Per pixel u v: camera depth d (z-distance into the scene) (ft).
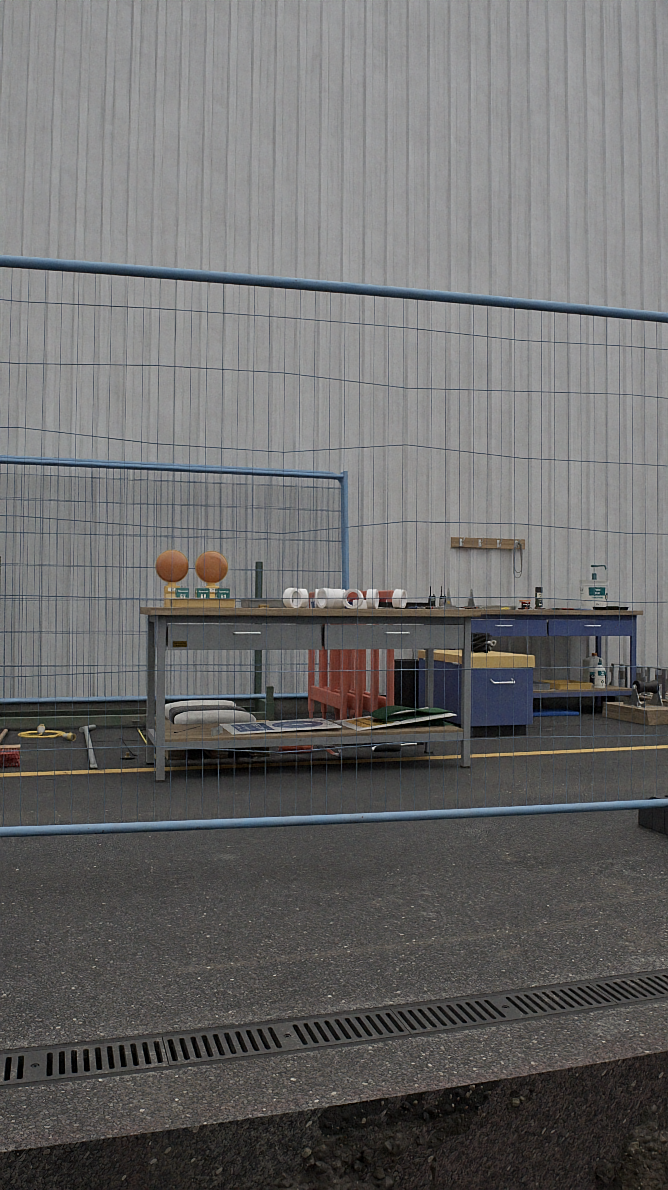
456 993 6.849
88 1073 5.589
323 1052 5.910
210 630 15.313
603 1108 5.777
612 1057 5.838
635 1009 6.556
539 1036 6.142
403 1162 5.380
